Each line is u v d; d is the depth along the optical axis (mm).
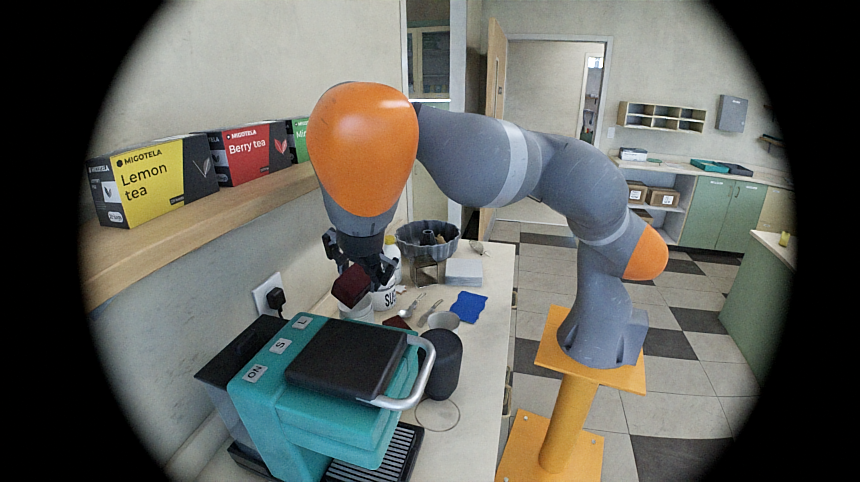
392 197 388
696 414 1472
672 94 2972
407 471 477
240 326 604
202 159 373
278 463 431
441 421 612
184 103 441
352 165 320
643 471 1243
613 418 1515
